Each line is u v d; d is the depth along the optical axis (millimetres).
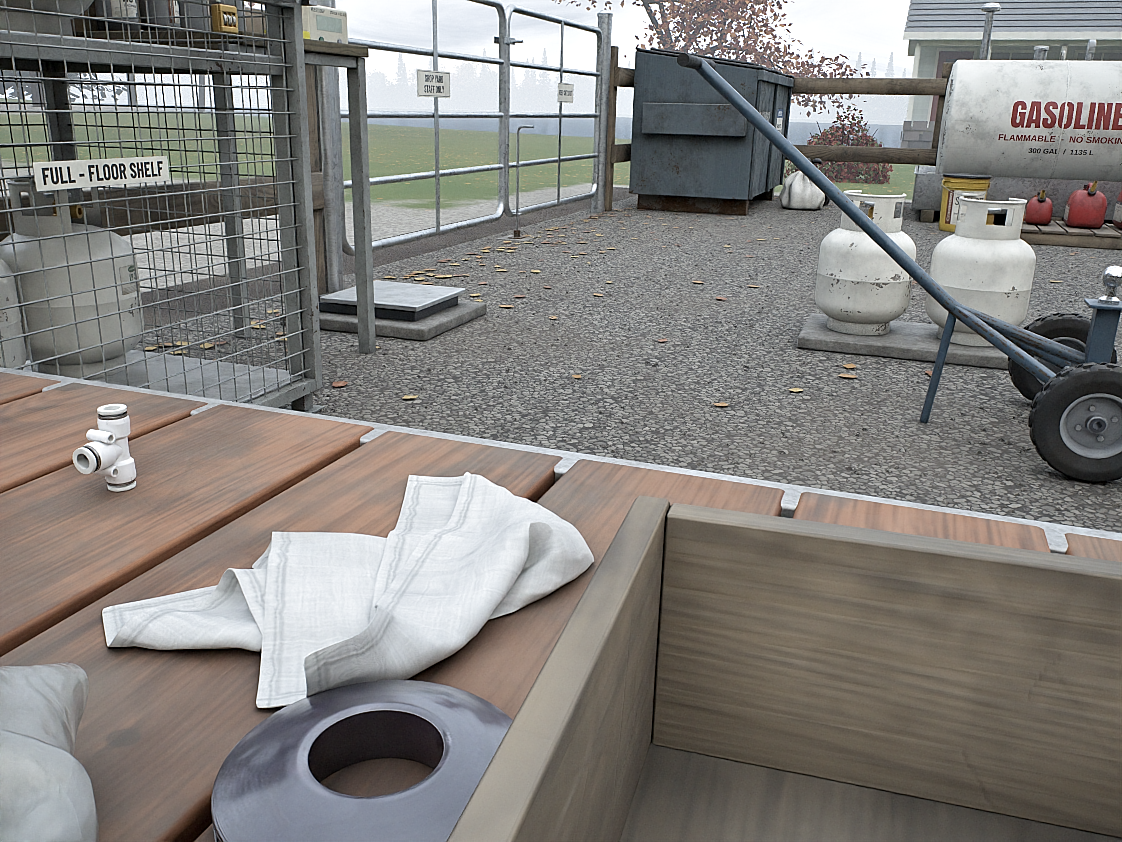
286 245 2249
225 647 366
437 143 4616
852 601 277
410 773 306
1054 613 261
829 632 282
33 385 706
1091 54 6955
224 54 1938
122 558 442
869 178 11204
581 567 431
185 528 475
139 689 346
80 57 1611
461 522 486
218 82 2869
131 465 517
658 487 543
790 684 290
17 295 2140
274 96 2147
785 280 4450
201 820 292
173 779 301
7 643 378
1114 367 1980
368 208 2844
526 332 3293
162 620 370
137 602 404
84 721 328
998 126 6889
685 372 2837
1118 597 255
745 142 6939
